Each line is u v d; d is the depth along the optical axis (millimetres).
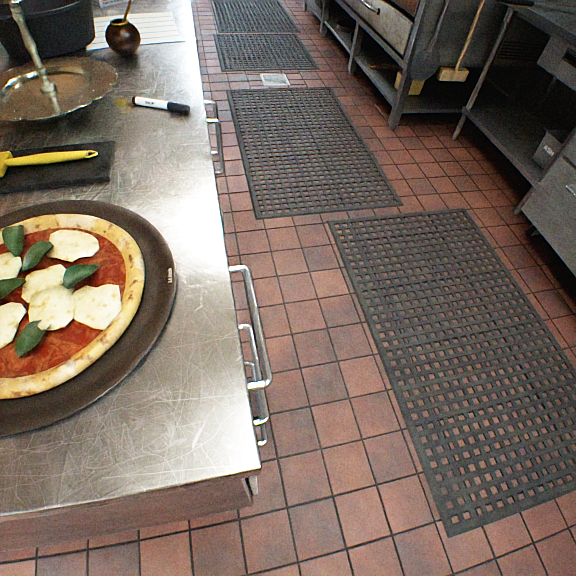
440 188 2152
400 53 2130
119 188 594
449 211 2022
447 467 1211
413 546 1067
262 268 1677
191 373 415
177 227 550
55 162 601
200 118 741
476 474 1202
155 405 389
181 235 541
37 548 982
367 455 1227
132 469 349
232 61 3001
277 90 2731
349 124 2512
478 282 1730
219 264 513
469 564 1044
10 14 913
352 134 2426
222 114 2467
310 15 3941
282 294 1600
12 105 643
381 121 2576
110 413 380
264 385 521
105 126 703
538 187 1689
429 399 1364
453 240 1883
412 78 2210
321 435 1254
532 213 1750
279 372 1385
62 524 464
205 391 403
